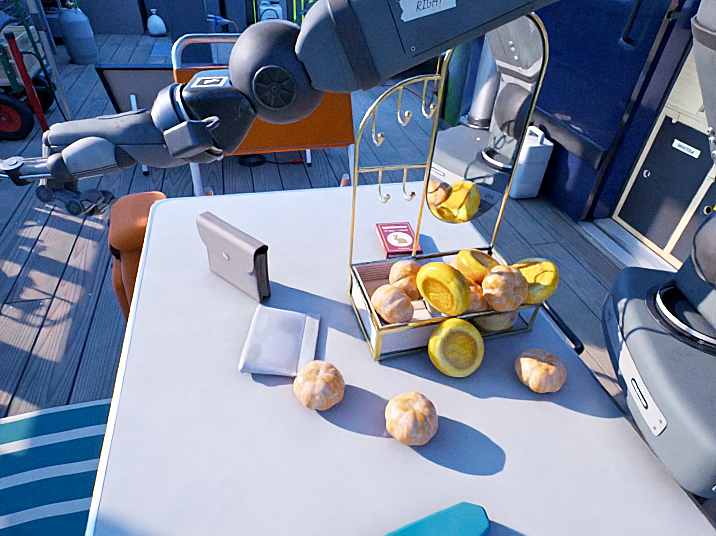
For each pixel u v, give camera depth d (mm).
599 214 2315
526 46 535
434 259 786
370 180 2520
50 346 1468
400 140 2997
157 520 430
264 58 324
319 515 442
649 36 1764
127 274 1286
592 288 1878
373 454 495
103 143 359
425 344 613
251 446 494
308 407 518
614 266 2012
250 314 653
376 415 534
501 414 546
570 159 2255
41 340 1485
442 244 824
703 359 516
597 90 2036
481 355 579
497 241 2113
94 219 2051
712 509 656
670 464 478
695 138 1883
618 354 577
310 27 316
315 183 2451
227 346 603
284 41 327
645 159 2122
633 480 491
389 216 890
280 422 519
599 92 2027
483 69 537
